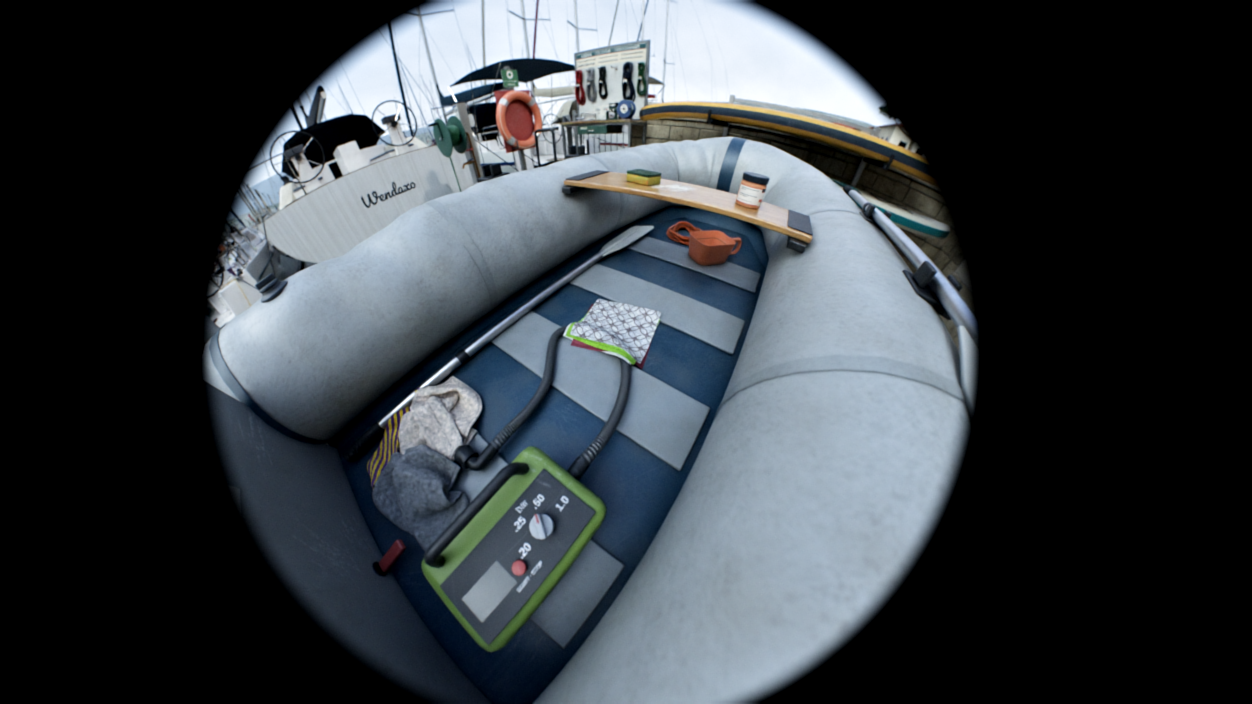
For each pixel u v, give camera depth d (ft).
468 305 2.000
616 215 3.189
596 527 0.956
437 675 0.612
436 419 1.557
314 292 1.171
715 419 1.142
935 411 0.376
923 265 0.707
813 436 0.553
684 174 3.476
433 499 1.184
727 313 2.346
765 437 0.679
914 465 0.334
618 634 0.489
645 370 1.965
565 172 2.477
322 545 0.759
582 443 1.590
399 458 1.311
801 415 0.629
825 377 0.658
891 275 0.822
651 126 8.147
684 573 0.519
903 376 0.484
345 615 0.563
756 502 0.536
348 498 1.222
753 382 0.940
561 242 2.582
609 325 2.313
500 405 1.804
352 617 0.581
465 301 1.950
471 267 1.866
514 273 2.261
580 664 0.479
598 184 2.121
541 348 2.132
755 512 0.516
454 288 1.812
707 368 1.946
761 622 0.308
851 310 0.776
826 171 5.575
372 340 1.427
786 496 0.489
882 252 0.994
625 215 3.415
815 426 0.570
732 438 0.813
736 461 0.702
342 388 1.343
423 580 1.019
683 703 0.247
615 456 1.522
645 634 0.432
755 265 3.059
